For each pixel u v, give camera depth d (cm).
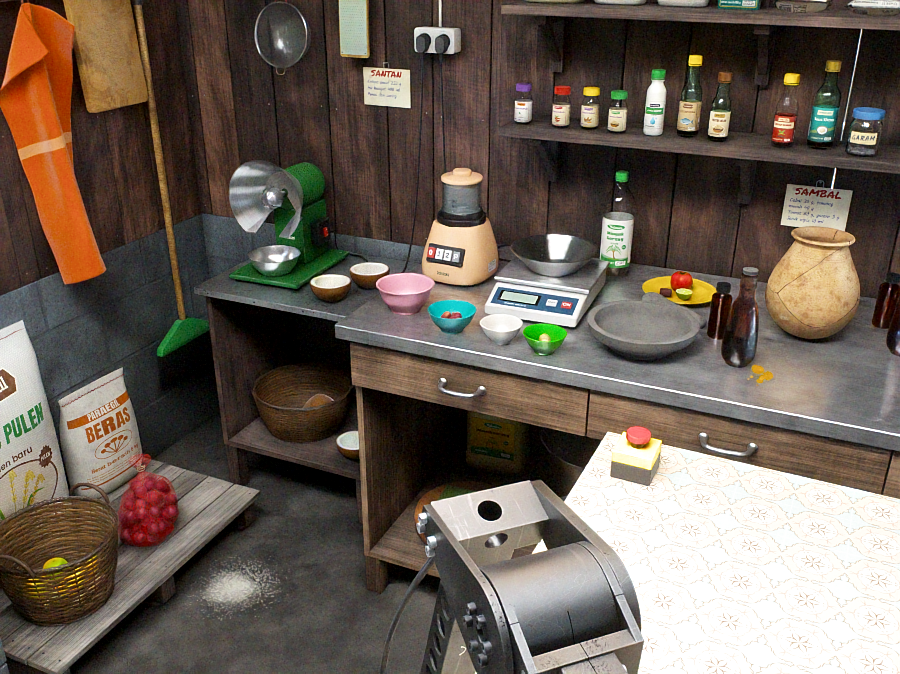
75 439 246.0
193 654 218.1
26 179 232.3
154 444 297.7
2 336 220.5
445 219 222.7
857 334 199.6
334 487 283.7
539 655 45.7
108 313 267.7
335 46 254.1
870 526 137.0
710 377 180.2
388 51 247.9
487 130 244.9
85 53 233.8
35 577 199.7
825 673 109.8
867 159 191.5
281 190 255.7
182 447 305.3
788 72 208.0
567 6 204.4
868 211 212.6
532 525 56.4
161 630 225.5
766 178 219.3
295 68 262.4
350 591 239.1
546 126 222.8
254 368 282.1
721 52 212.4
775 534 135.2
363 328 202.0
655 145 207.3
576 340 196.4
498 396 194.3
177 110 279.5
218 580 243.0
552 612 47.1
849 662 111.5
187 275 297.9
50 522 224.8
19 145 227.4
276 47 262.3
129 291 274.2
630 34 219.4
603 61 224.6
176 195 286.0
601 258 231.2
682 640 114.9
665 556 130.4
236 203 252.4
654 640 114.9
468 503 56.6
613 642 46.6
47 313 246.4
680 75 218.2
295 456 267.5
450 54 240.7
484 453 264.5
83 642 205.3
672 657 112.2
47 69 229.6
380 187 266.2
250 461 297.4
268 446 272.6
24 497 222.3
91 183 252.8
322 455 268.0
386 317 207.8
